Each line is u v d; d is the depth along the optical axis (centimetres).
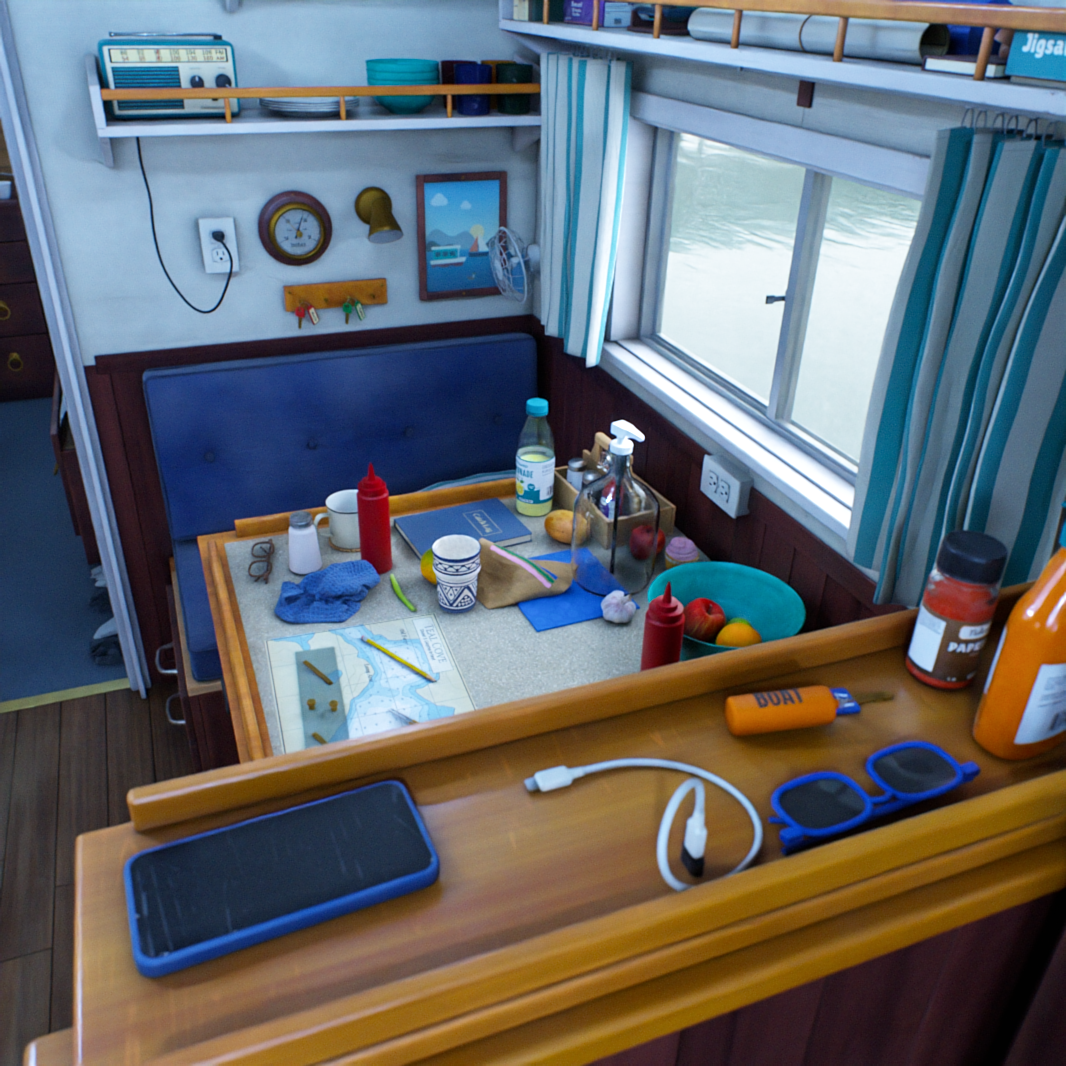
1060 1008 56.3
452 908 48.4
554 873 50.4
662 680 61.0
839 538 147.2
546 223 199.9
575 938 44.1
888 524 117.9
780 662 64.2
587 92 175.8
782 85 142.4
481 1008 43.7
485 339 242.3
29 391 428.2
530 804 54.6
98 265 207.4
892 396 117.3
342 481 238.0
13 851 210.9
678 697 62.2
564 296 197.2
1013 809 52.4
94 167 198.5
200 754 208.7
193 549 230.5
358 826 51.5
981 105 99.3
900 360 114.9
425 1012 42.2
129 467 230.6
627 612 160.3
